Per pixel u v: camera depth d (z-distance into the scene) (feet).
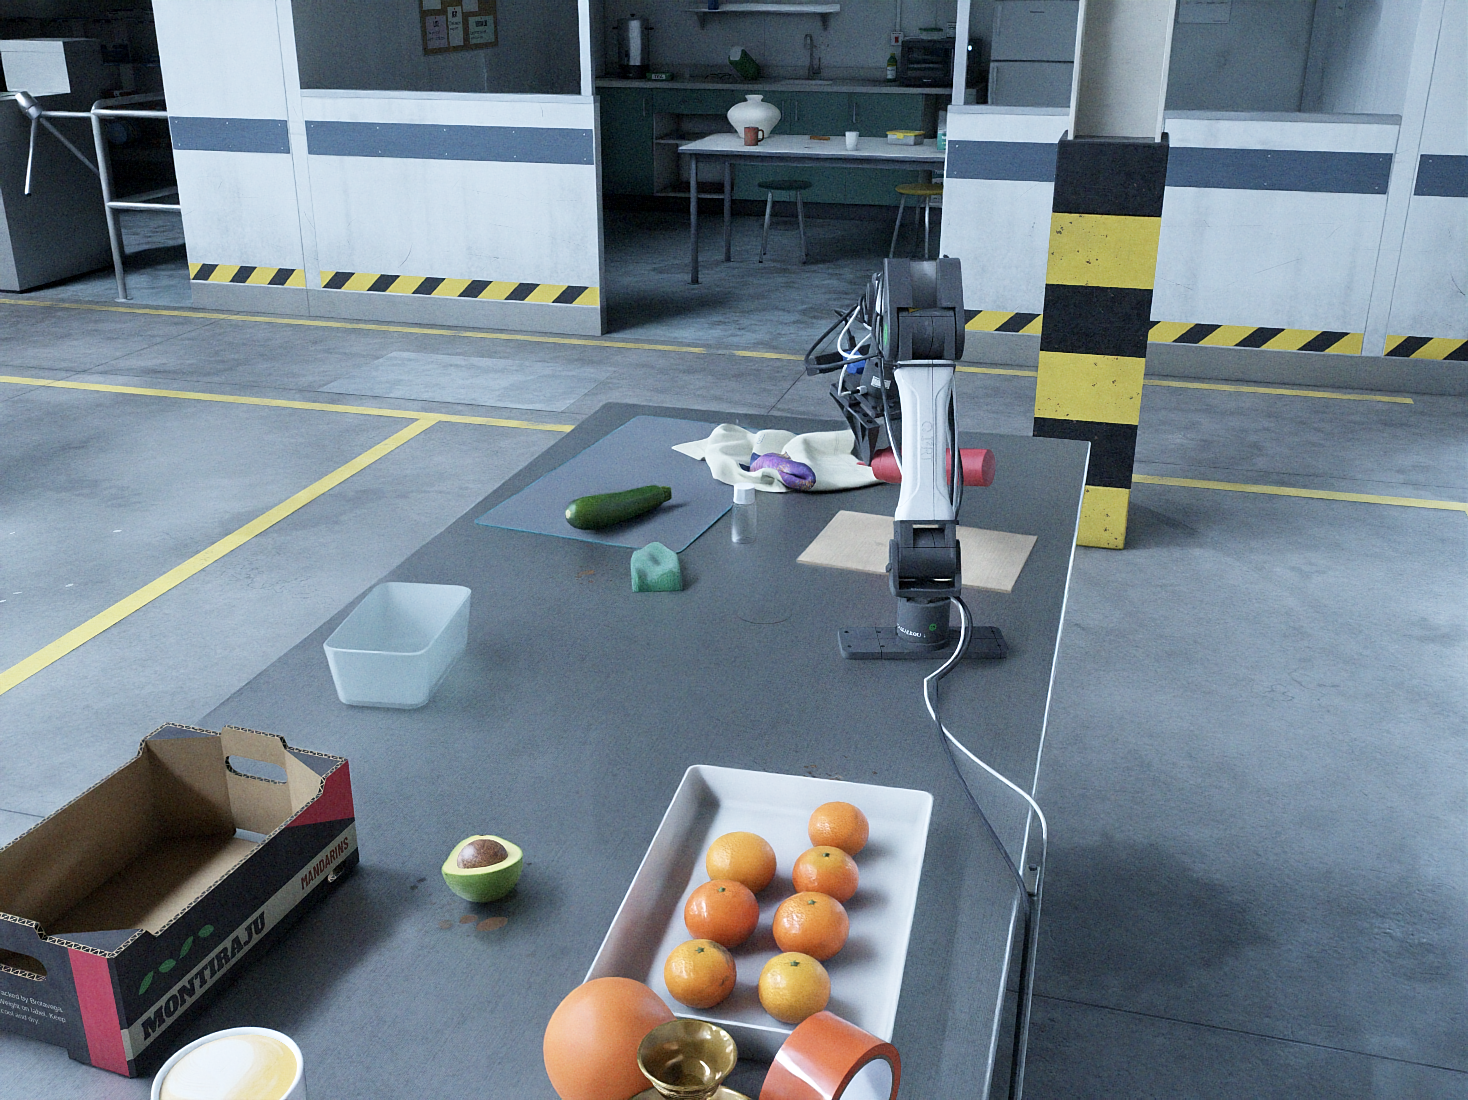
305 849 4.081
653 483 7.543
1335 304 19.570
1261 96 31.302
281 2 22.195
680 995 3.674
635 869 4.335
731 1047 2.982
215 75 22.945
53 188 26.124
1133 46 13.103
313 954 3.963
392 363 21.141
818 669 5.567
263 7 22.301
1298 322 19.785
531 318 22.944
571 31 32.840
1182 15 31.136
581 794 4.728
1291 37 30.730
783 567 6.512
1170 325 20.268
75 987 3.466
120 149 39.611
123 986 3.430
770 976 3.650
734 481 7.511
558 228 22.278
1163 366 20.489
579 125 21.589
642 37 33.550
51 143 25.960
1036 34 30.148
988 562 6.529
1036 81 30.482
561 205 22.128
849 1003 3.760
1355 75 23.244
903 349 5.574
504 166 22.154
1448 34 18.056
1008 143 19.973
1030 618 6.001
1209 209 19.575
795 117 32.215
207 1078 3.254
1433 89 18.320
